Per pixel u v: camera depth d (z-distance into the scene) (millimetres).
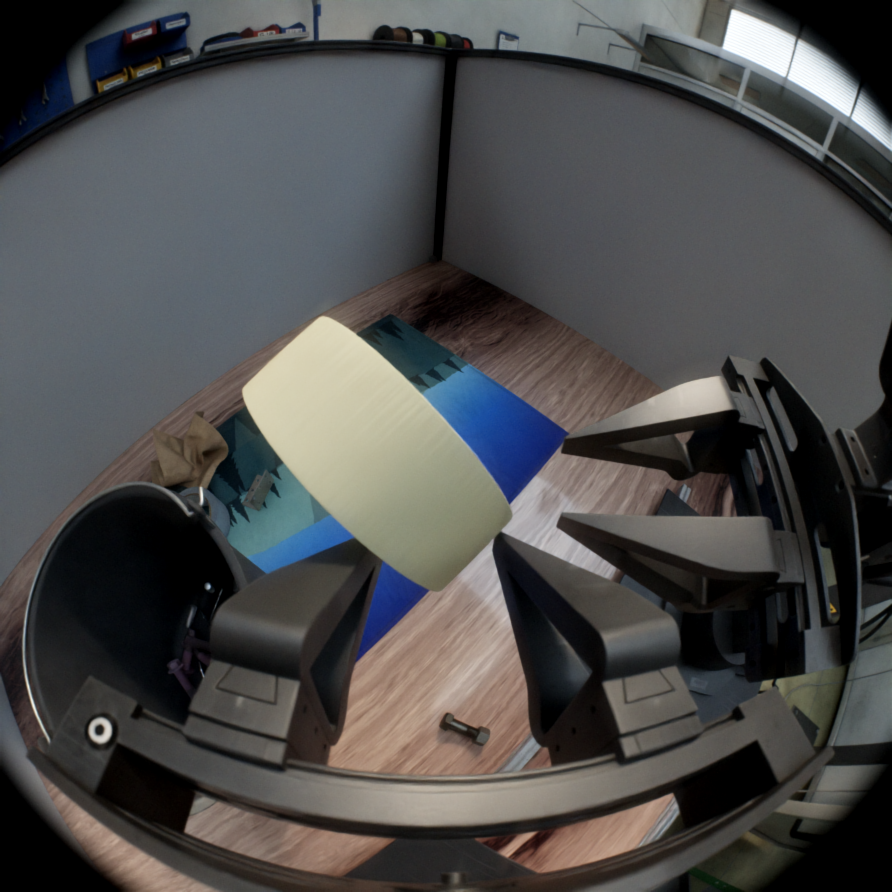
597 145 475
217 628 51
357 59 377
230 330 624
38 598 164
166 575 349
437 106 576
